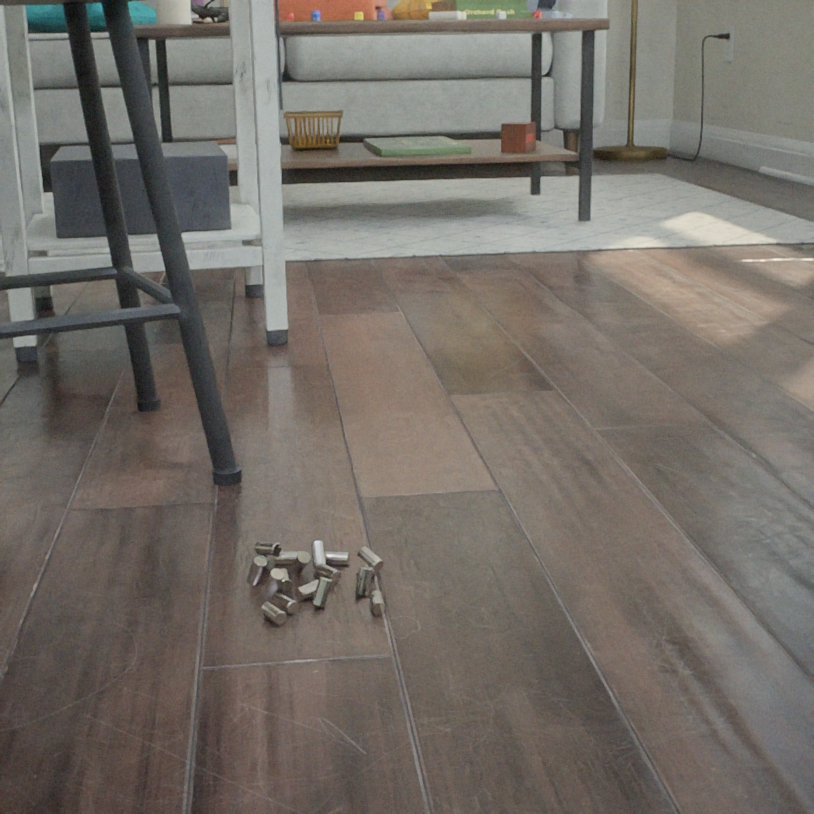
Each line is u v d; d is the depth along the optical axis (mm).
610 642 803
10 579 914
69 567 934
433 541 972
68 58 3367
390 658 787
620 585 887
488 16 2663
